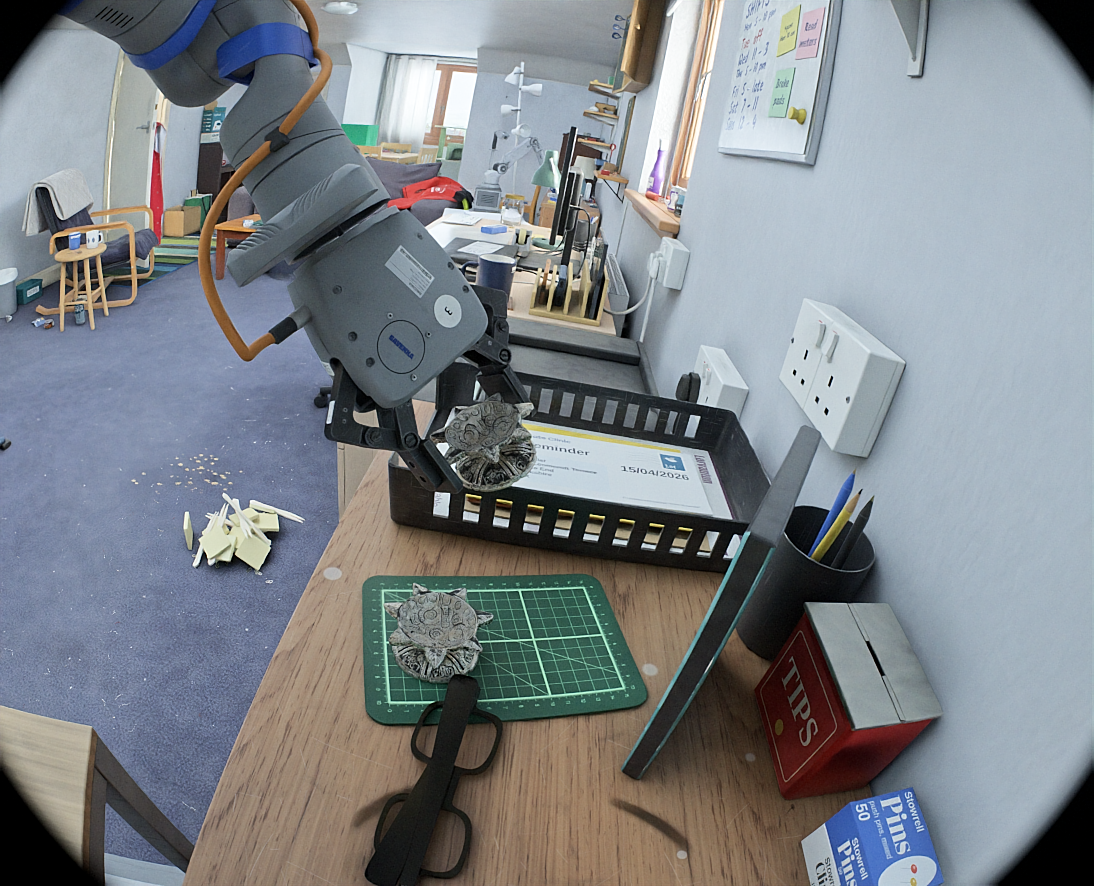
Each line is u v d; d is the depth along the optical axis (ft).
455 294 1.180
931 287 1.159
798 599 1.213
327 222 0.890
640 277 5.708
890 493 1.249
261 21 0.792
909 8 1.038
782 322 2.103
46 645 3.040
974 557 0.891
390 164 14.733
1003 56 0.755
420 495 1.495
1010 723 0.642
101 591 3.766
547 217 11.806
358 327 1.037
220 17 0.767
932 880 0.561
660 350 4.266
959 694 0.811
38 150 8.027
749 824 0.882
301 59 0.912
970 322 1.001
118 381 6.836
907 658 0.946
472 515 1.623
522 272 5.138
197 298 10.226
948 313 1.086
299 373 8.032
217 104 15.317
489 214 9.449
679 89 6.182
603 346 3.570
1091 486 0.605
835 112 1.693
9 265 8.340
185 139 14.307
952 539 0.975
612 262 6.973
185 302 9.947
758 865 0.791
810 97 1.813
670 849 0.830
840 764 0.863
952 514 0.992
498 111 18.159
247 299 10.515
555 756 1.005
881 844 0.658
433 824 0.785
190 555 4.497
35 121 7.483
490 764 0.948
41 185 7.192
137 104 9.918
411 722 1.008
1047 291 0.747
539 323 3.753
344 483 4.717
